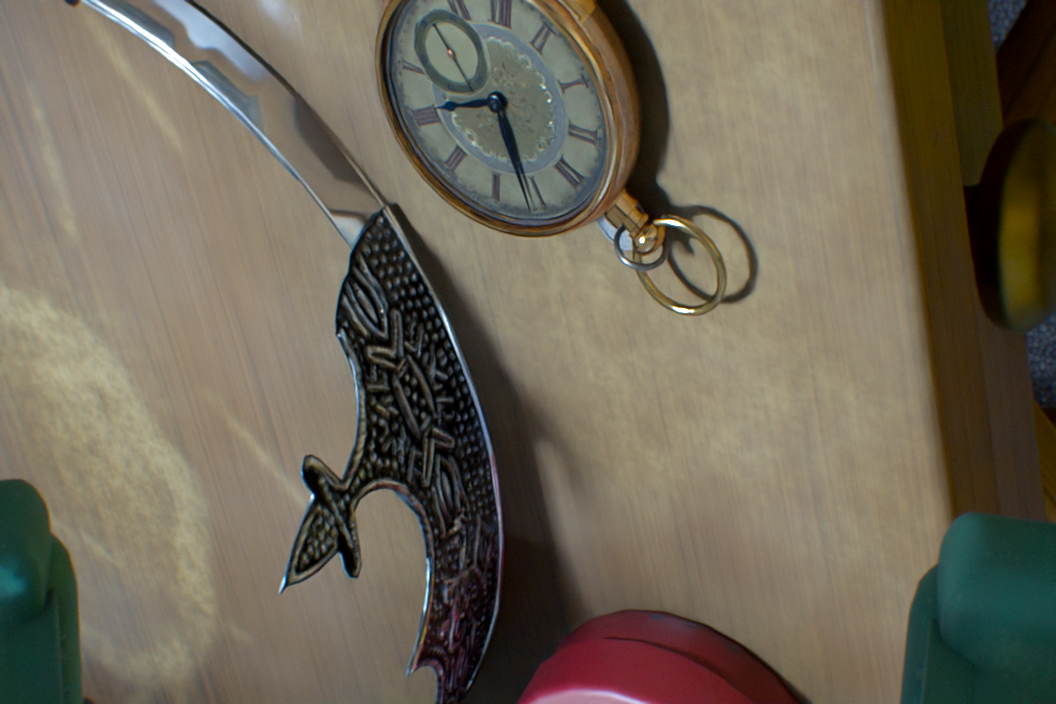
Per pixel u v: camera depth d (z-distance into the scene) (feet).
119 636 1.769
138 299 1.568
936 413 1.312
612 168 1.281
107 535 1.713
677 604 1.478
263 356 1.539
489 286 1.415
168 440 1.627
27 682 0.789
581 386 1.422
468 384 1.449
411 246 1.418
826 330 1.314
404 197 1.411
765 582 1.433
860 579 1.396
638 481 1.440
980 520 0.839
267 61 1.407
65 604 0.839
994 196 1.488
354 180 1.410
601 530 1.476
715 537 1.433
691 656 1.455
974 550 0.827
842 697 1.452
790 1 1.217
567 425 1.443
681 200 1.315
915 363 1.298
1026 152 1.495
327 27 1.371
